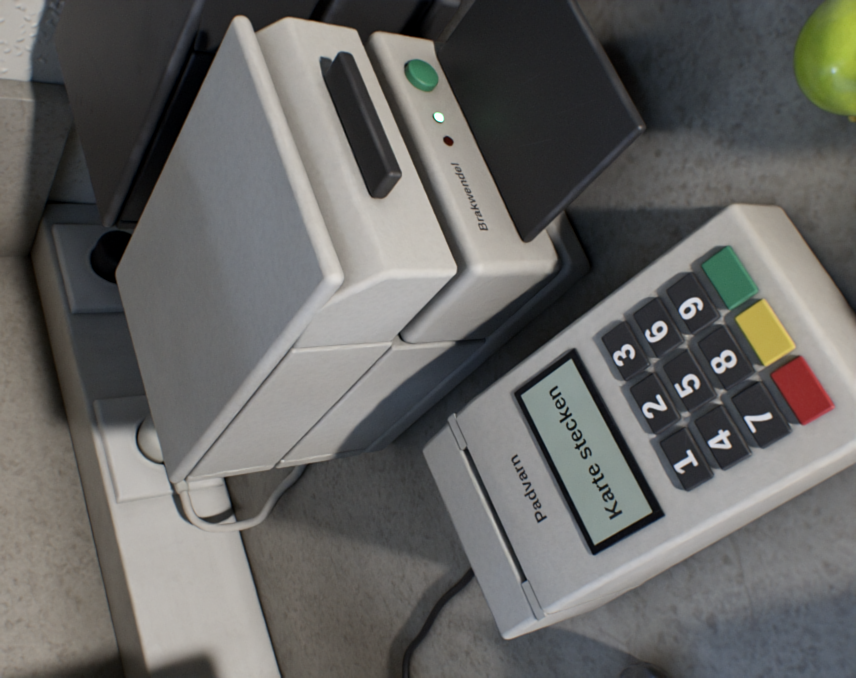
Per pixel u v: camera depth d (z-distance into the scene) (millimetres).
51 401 711
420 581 497
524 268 352
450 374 434
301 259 316
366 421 450
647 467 306
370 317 339
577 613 371
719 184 330
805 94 274
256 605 655
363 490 538
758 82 314
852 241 292
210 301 380
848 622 301
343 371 379
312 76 346
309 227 311
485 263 340
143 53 422
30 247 754
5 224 716
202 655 618
